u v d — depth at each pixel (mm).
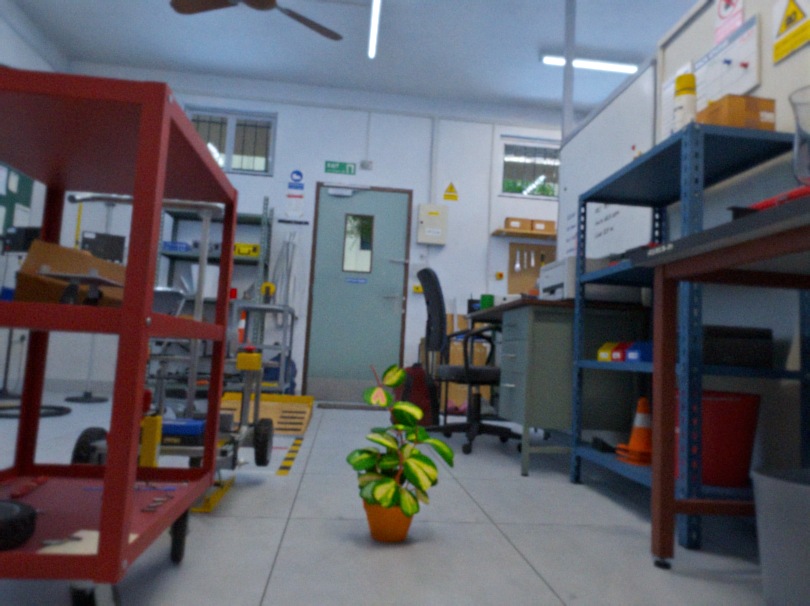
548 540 1560
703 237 1210
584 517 1815
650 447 1982
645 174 2130
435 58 4960
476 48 4765
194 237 5348
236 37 4800
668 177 2149
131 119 870
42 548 844
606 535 1636
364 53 4942
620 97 2953
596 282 2422
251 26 4623
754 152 1861
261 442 1960
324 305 5425
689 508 1408
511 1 4116
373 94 5658
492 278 5625
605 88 5332
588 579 1294
